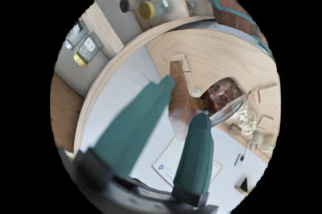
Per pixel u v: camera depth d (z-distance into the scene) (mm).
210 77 289
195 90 437
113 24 174
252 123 137
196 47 221
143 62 494
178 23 141
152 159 555
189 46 238
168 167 474
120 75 401
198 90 413
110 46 75
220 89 76
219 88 78
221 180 249
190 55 276
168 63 434
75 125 95
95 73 244
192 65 317
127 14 185
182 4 103
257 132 149
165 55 386
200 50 219
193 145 54
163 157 530
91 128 318
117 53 91
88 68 194
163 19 203
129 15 198
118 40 78
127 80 461
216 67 223
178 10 135
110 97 401
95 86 80
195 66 309
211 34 135
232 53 126
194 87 449
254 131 179
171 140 576
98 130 377
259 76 71
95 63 219
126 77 444
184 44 245
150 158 565
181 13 143
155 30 115
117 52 89
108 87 364
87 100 73
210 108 84
